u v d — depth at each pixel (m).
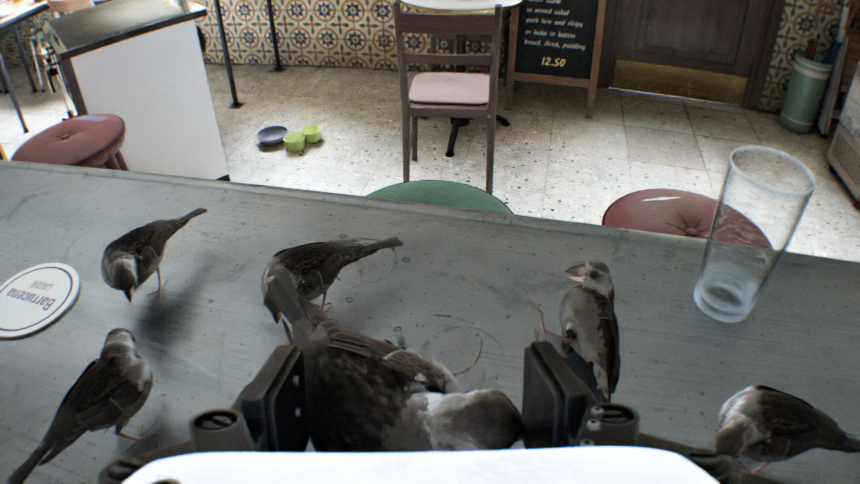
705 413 0.342
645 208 1.081
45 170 0.619
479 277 0.452
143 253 0.409
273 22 3.561
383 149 2.829
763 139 2.905
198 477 0.080
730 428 0.274
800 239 2.193
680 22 3.038
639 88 3.352
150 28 1.953
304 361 0.171
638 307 0.420
